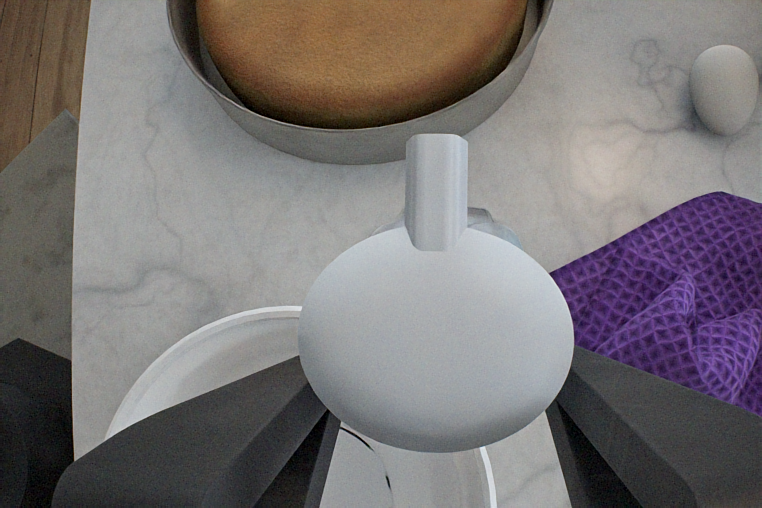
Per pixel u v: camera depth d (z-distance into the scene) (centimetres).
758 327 34.0
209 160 41.8
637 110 40.3
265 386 10.9
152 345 38.6
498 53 38.0
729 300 36.1
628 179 39.1
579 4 43.0
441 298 9.2
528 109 41.0
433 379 9.2
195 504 7.1
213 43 39.3
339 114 37.4
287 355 33.9
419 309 9.2
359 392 9.4
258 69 38.3
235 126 42.4
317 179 40.8
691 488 6.7
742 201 37.2
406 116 38.0
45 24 161.4
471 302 9.2
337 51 37.9
